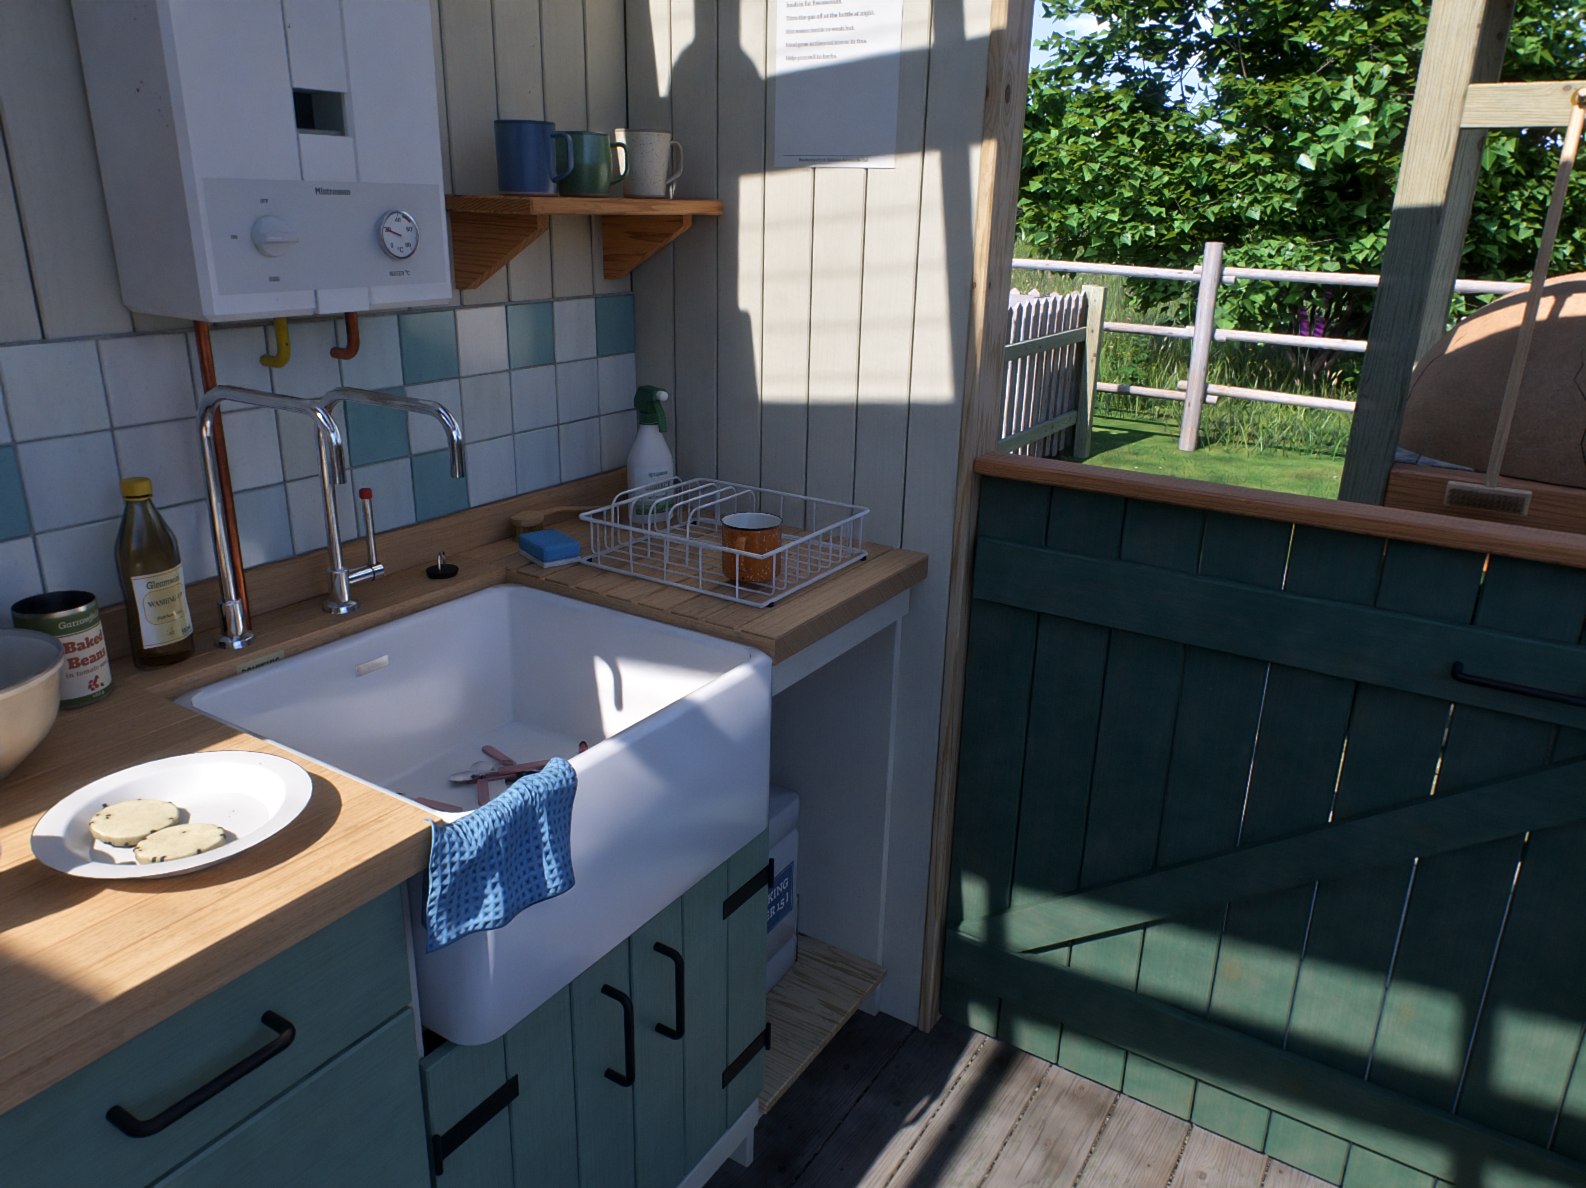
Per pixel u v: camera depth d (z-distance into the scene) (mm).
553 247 1795
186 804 1012
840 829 2013
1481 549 1367
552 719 1661
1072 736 1765
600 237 1879
